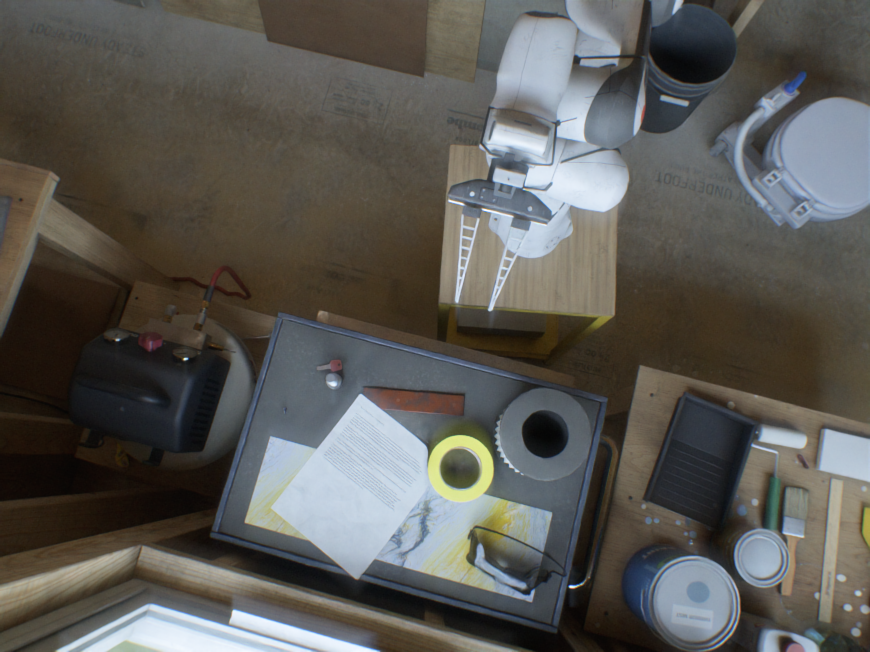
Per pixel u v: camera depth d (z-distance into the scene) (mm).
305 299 2375
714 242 2407
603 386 2316
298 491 1317
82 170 2469
